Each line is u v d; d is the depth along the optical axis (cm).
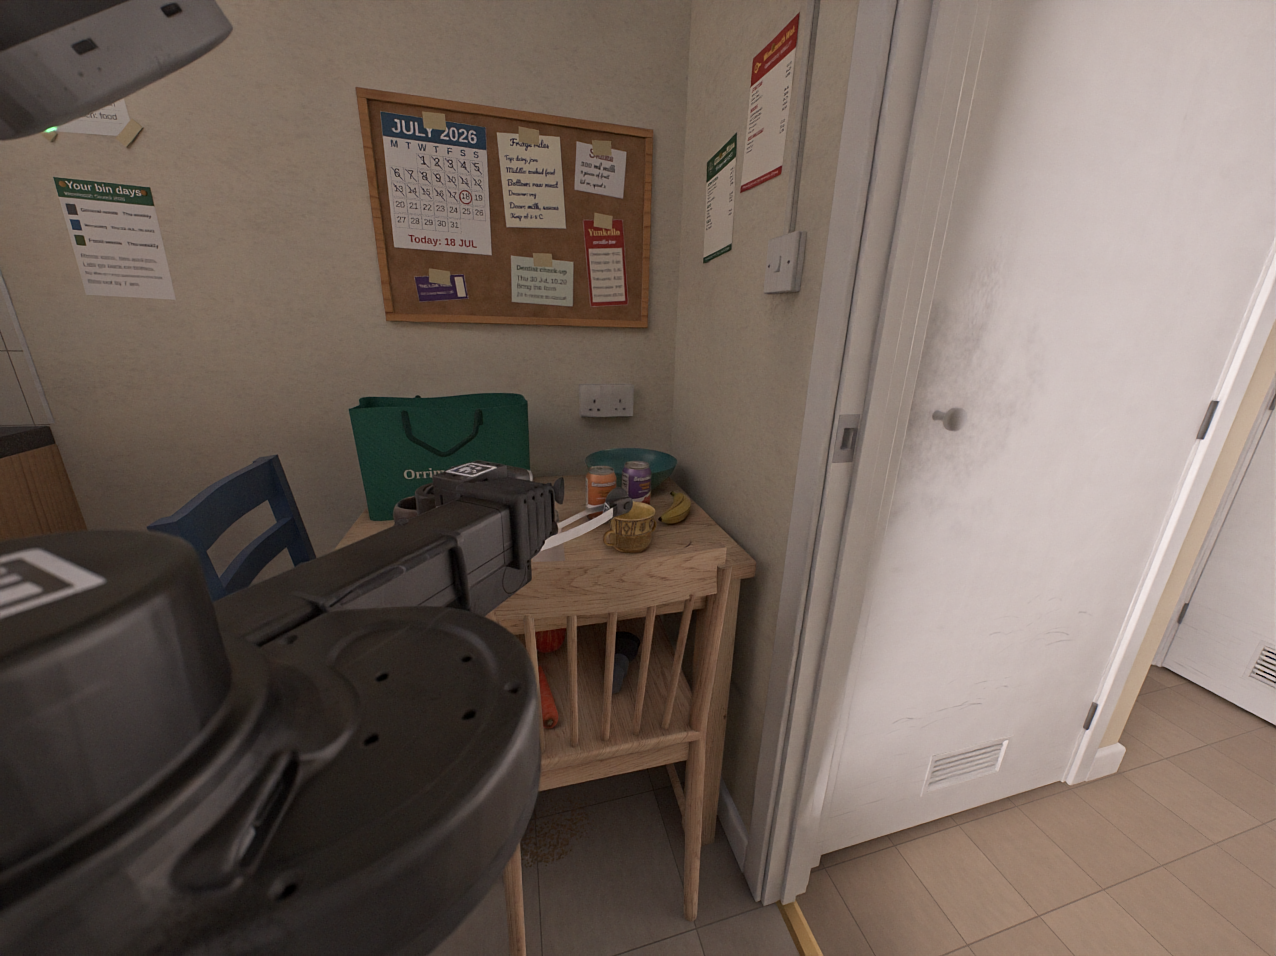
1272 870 106.5
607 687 74.6
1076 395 84.5
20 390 96.4
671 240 121.8
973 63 59.9
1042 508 91.2
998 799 119.9
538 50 102.5
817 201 68.3
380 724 15.6
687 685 94.4
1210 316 87.7
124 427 102.8
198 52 22.5
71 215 90.7
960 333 73.7
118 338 98.1
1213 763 133.0
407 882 11.8
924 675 96.8
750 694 97.6
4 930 8.5
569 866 103.2
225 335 102.7
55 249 91.5
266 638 19.6
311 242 101.9
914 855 107.4
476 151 104.0
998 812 117.6
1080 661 111.0
